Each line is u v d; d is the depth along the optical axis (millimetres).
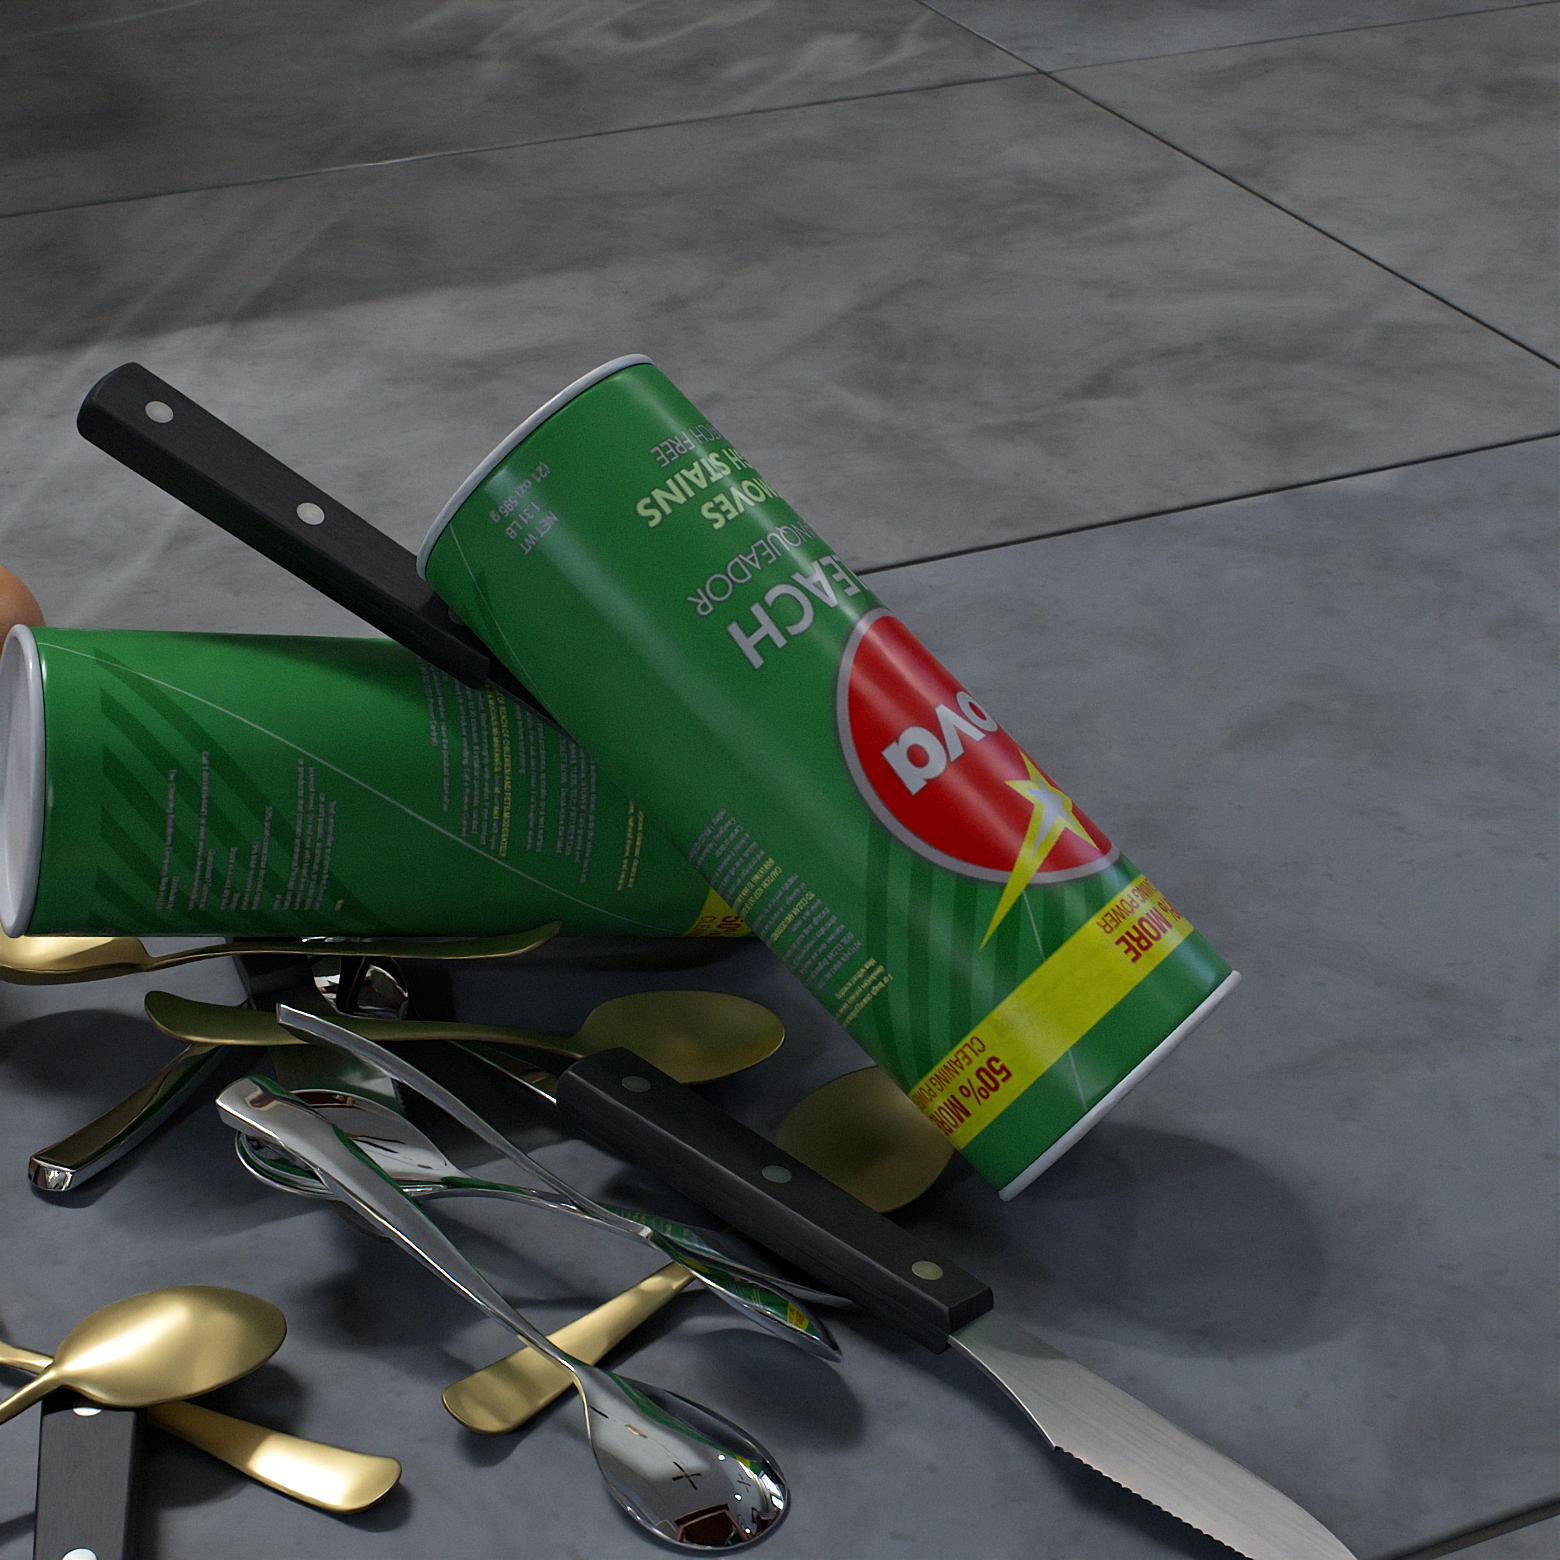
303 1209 646
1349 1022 707
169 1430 583
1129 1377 601
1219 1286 625
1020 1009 608
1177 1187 653
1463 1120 674
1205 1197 650
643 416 633
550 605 627
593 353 1050
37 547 919
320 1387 598
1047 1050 607
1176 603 890
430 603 670
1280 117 1272
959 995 611
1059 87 1305
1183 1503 561
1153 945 616
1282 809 789
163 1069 679
